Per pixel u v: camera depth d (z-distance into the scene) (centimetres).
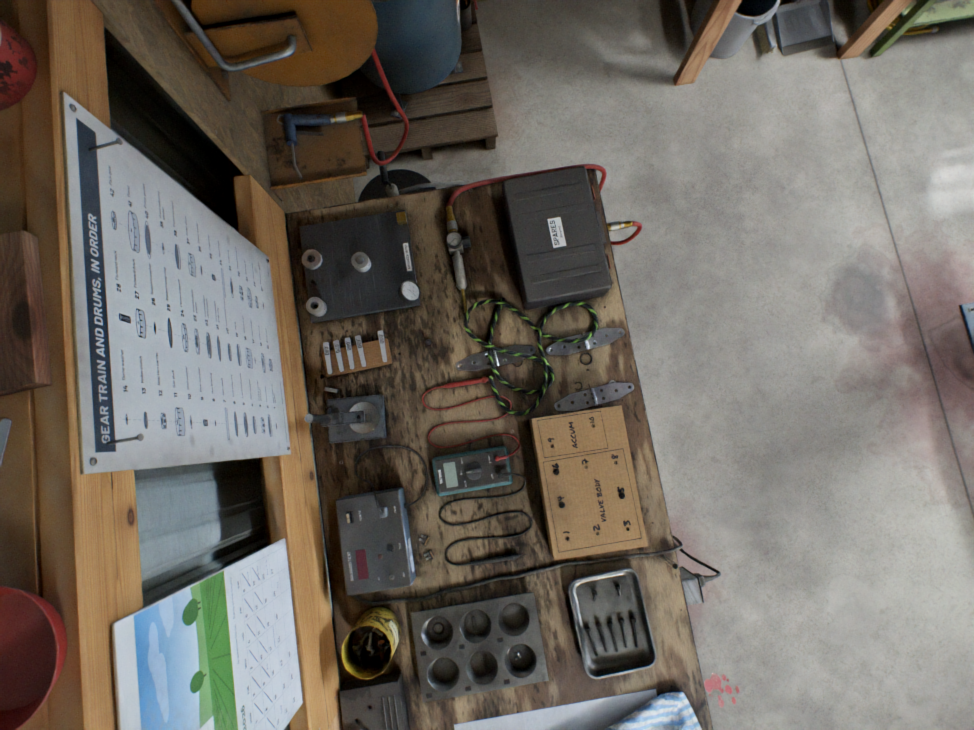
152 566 79.8
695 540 204.4
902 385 212.4
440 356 122.5
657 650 112.9
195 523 93.2
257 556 82.9
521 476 116.3
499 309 123.1
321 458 119.4
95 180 60.1
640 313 217.6
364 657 107.1
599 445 112.4
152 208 70.6
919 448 208.7
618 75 233.2
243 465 114.0
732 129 229.0
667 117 230.1
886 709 195.2
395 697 107.8
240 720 70.6
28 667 47.9
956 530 204.1
